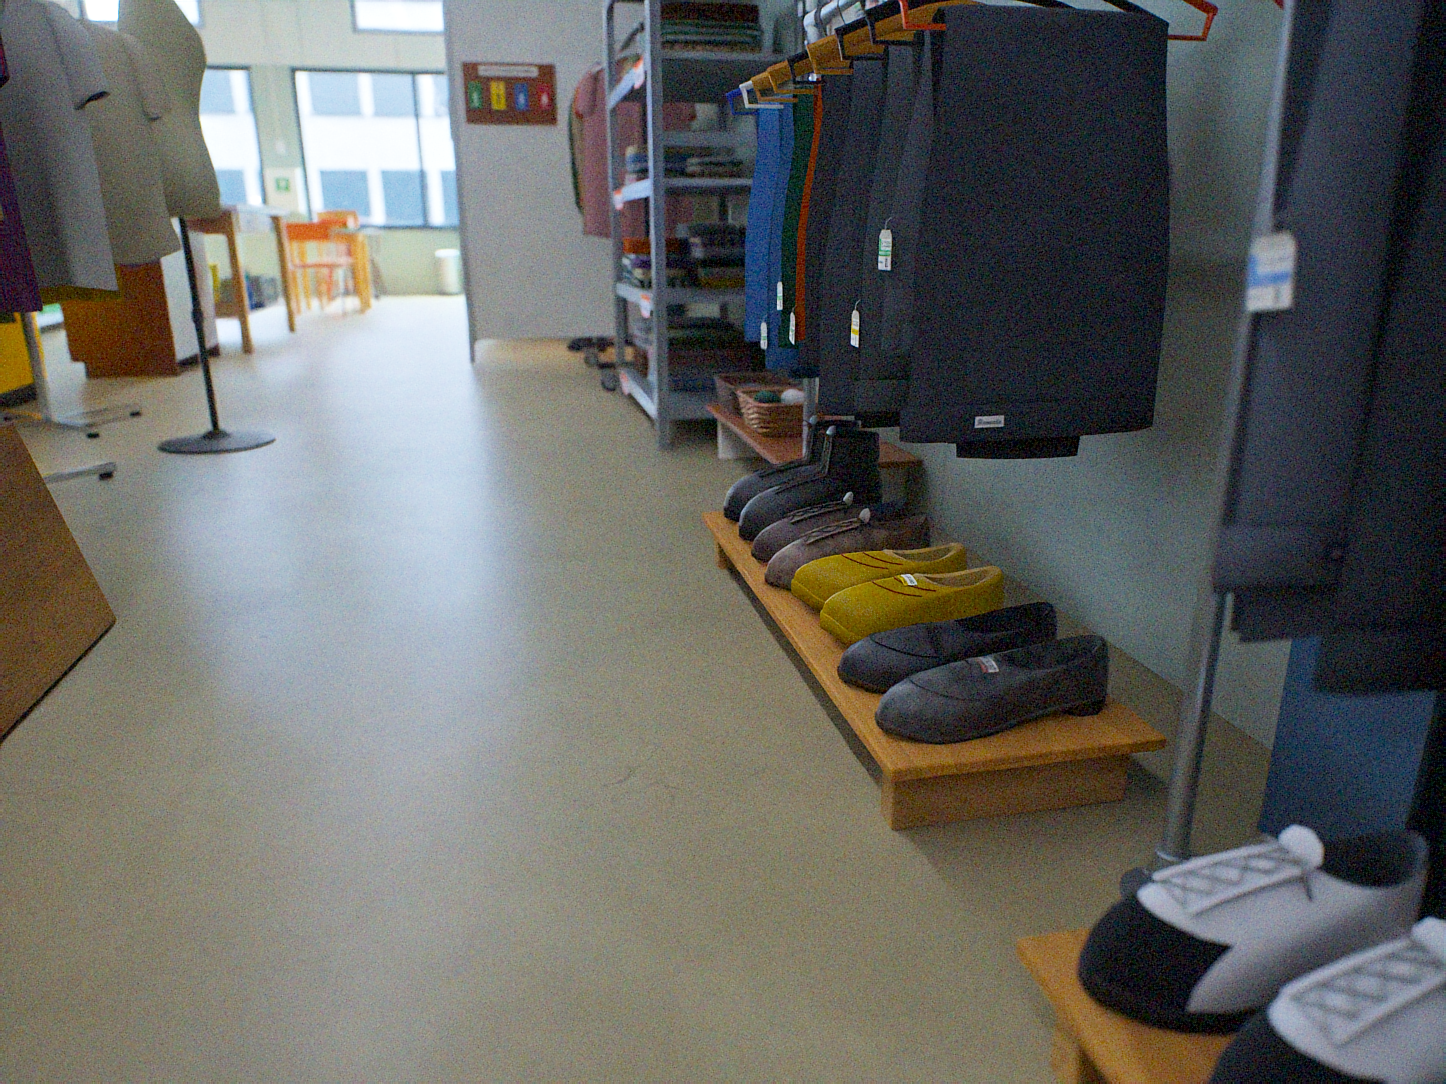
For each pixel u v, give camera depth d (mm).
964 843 1224
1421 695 1006
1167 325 1598
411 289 12005
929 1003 971
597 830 1255
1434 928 702
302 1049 920
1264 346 728
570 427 3844
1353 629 662
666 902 1119
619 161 4285
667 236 4751
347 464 3249
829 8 1967
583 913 1102
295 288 9167
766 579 1771
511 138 5454
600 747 1457
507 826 1264
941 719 1227
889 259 1313
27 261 2233
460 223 5518
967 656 1365
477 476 3080
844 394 1618
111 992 991
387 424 3925
